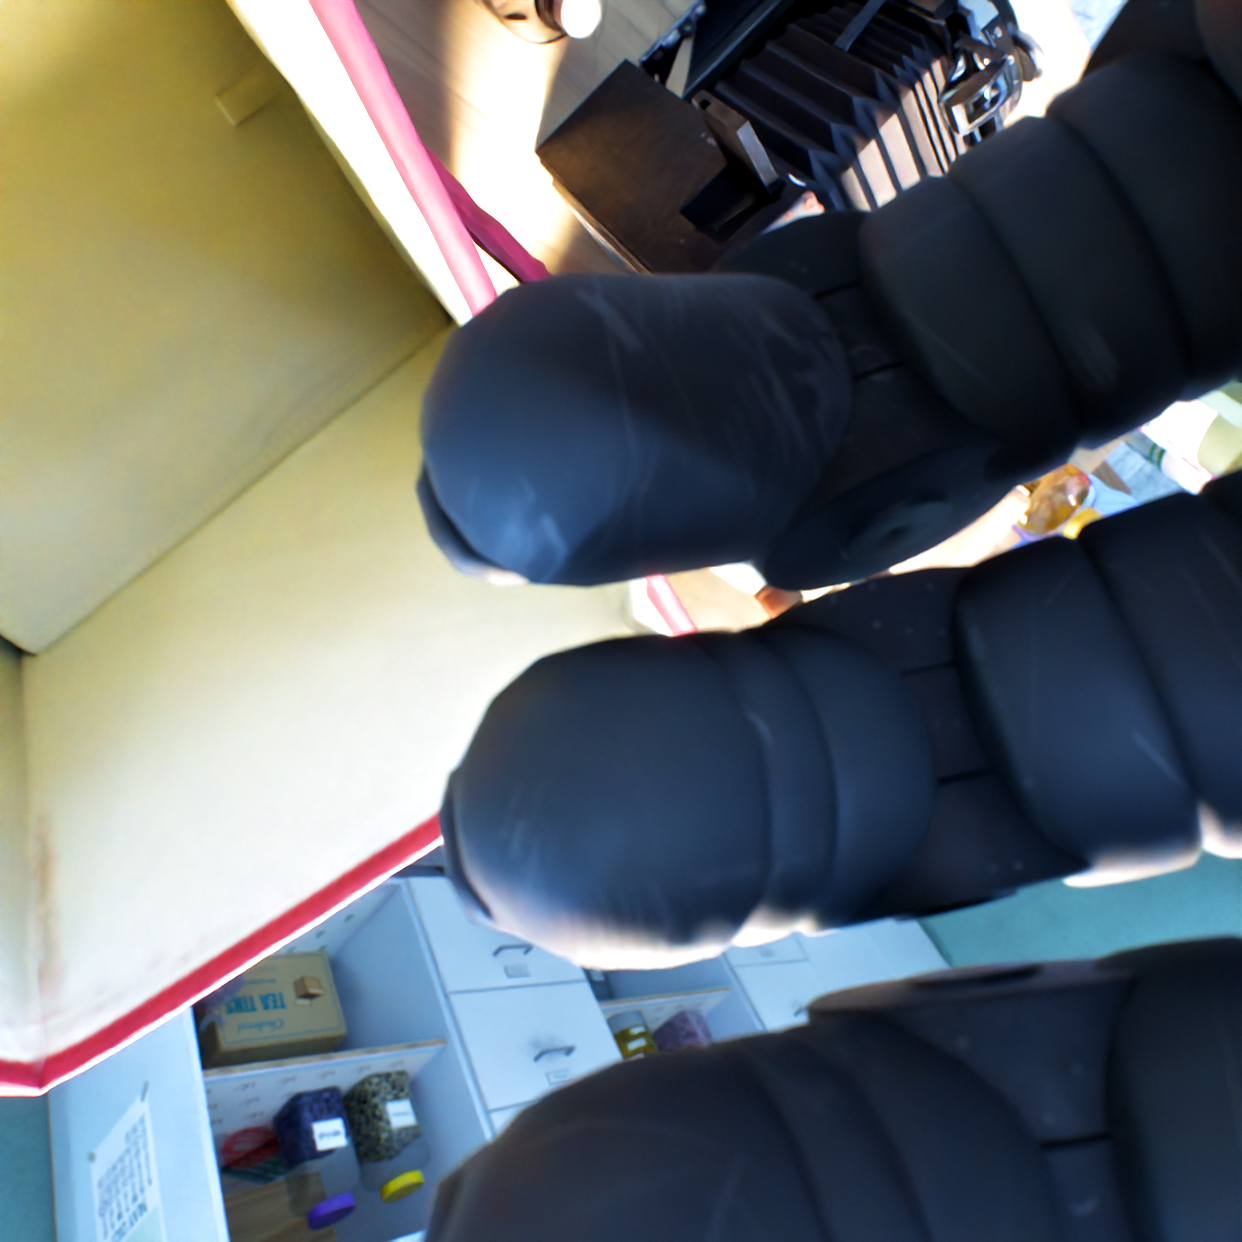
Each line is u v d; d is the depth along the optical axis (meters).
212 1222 1.448
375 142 0.183
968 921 3.866
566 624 0.351
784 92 0.412
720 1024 2.815
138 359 0.408
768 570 0.060
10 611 0.427
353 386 0.465
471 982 2.120
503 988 2.178
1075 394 0.052
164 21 0.351
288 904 0.328
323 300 0.437
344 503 0.428
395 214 0.246
